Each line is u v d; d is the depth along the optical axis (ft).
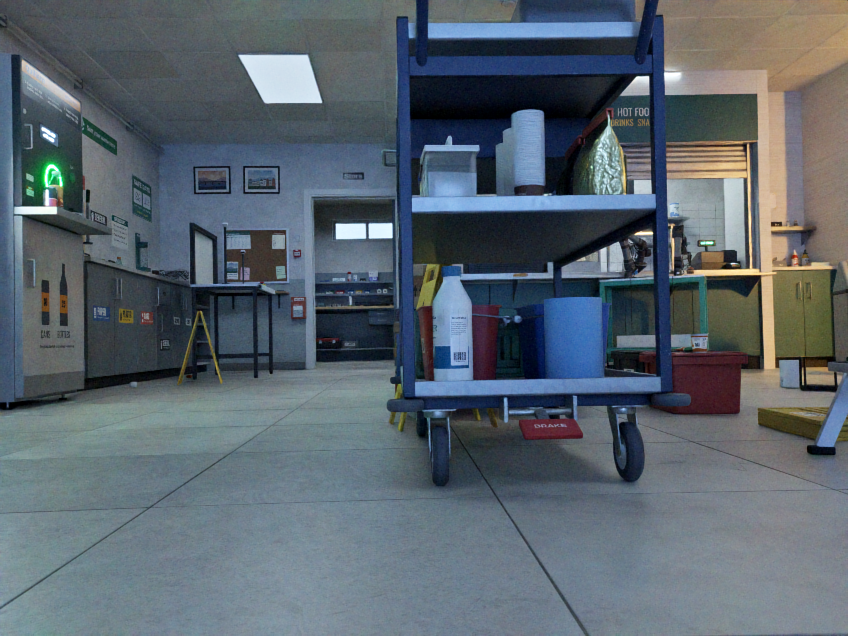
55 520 4.193
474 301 20.991
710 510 4.109
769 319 21.206
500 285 21.035
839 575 2.992
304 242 28.025
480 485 4.902
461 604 2.708
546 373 5.097
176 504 4.519
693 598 2.740
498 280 20.434
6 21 16.796
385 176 28.267
